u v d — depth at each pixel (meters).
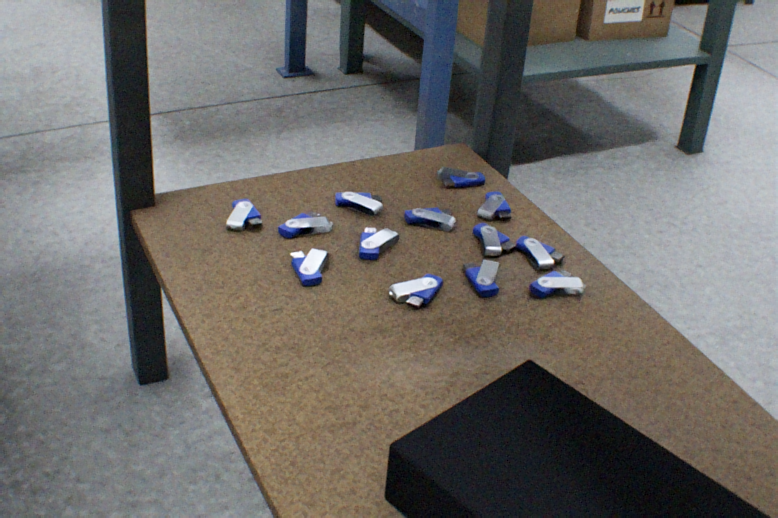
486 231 1.041
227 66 2.089
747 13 2.797
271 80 2.036
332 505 0.703
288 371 0.832
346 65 2.080
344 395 0.811
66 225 1.484
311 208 1.076
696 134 1.853
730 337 1.352
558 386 0.747
